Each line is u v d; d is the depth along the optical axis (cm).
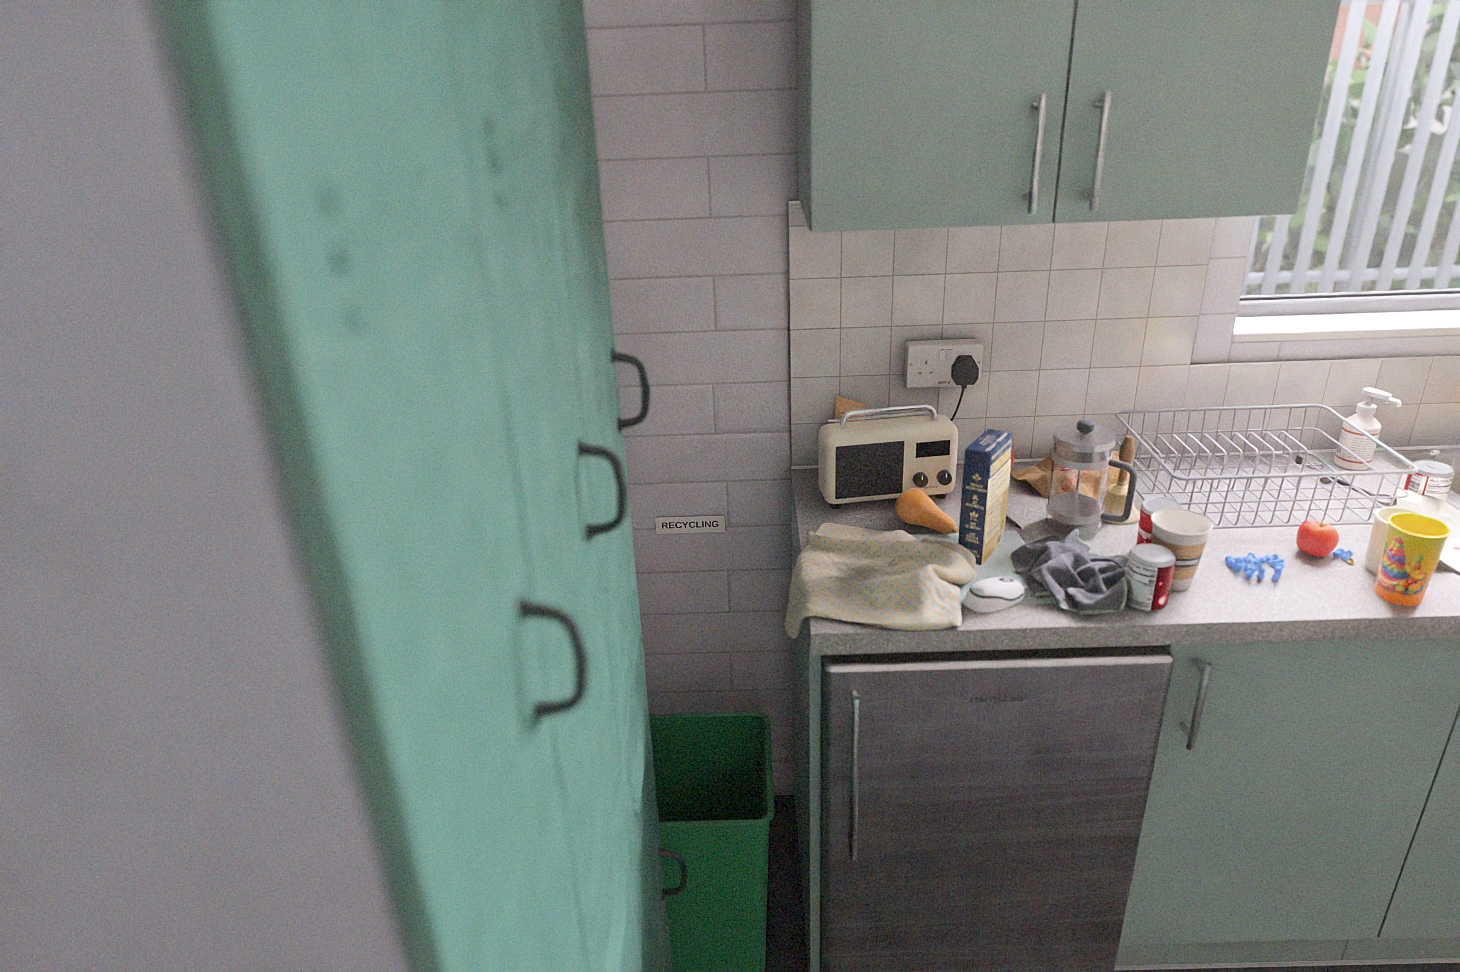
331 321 41.6
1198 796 171.8
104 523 41.3
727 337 195.8
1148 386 199.1
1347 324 197.7
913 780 165.1
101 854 49.5
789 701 235.2
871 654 157.7
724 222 186.0
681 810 215.6
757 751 208.8
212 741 46.3
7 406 39.0
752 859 183.4
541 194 85.9
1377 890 181.6
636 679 142.9
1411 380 198.4
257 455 39.9
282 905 51.1
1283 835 175.7
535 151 84.0
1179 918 184.9
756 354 197.4
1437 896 182.3
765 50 173.0
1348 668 159.8
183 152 34.8
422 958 53.1
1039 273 189.0
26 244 36.2
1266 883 180.9
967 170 150.8
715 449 206.5
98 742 46.4
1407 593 152.4
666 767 210.9
